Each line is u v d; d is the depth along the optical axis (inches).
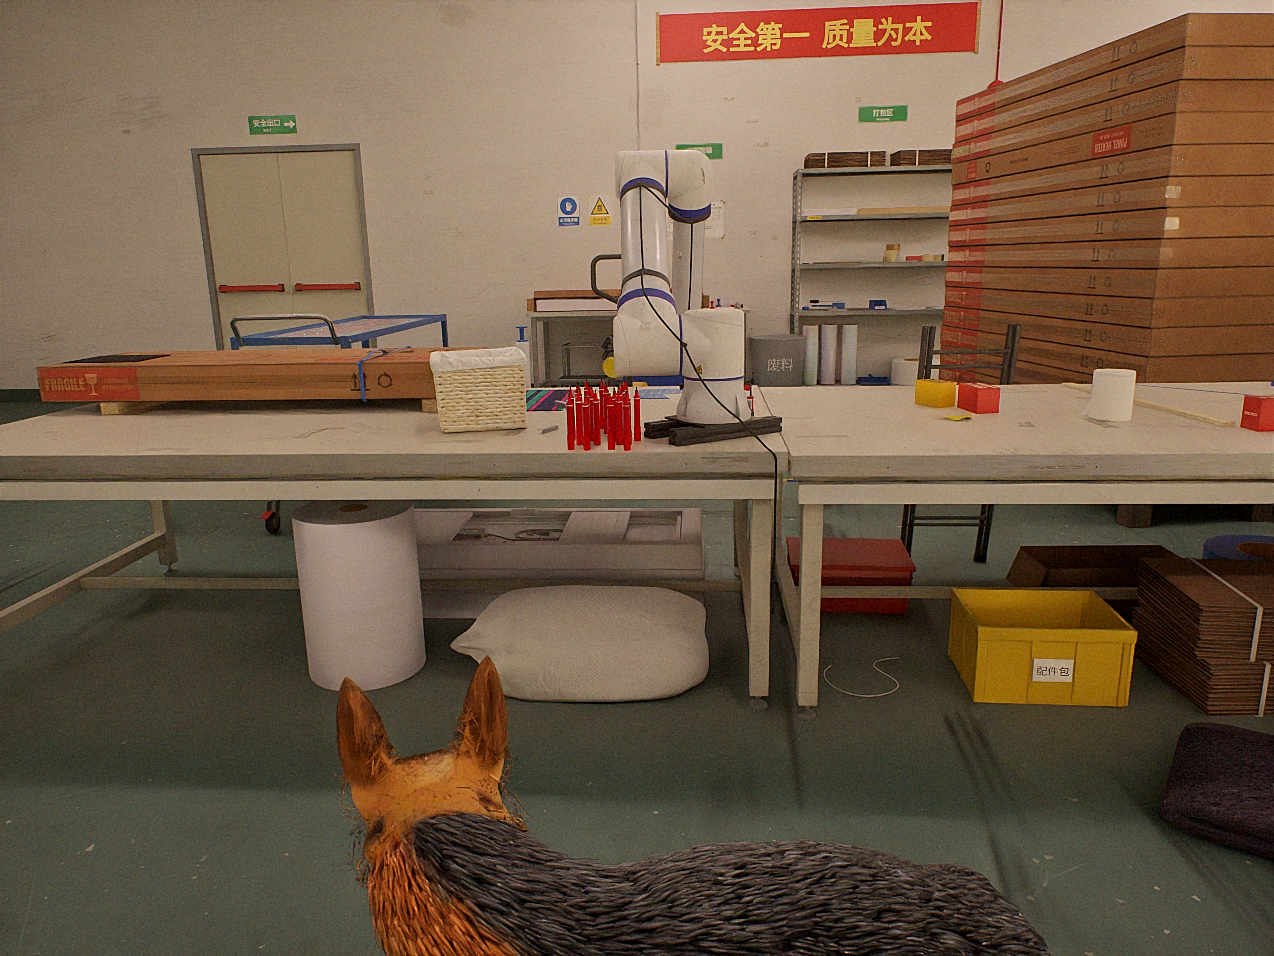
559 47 291.36
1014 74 284.08
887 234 298.07
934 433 93.56
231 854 73.39
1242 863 69.81
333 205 309.17
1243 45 137.65
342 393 114.54
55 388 117.00
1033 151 178.61
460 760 38.37
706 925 32.89
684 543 116.77
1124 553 126.29
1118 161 153.07
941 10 280.75
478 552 118.49
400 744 89.67
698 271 111.27
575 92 294.26
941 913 35.42
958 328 213.56
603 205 302.00
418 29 292.99
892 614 119.50
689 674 96.59
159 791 82.46
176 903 67.85
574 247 306.01
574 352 314.49
